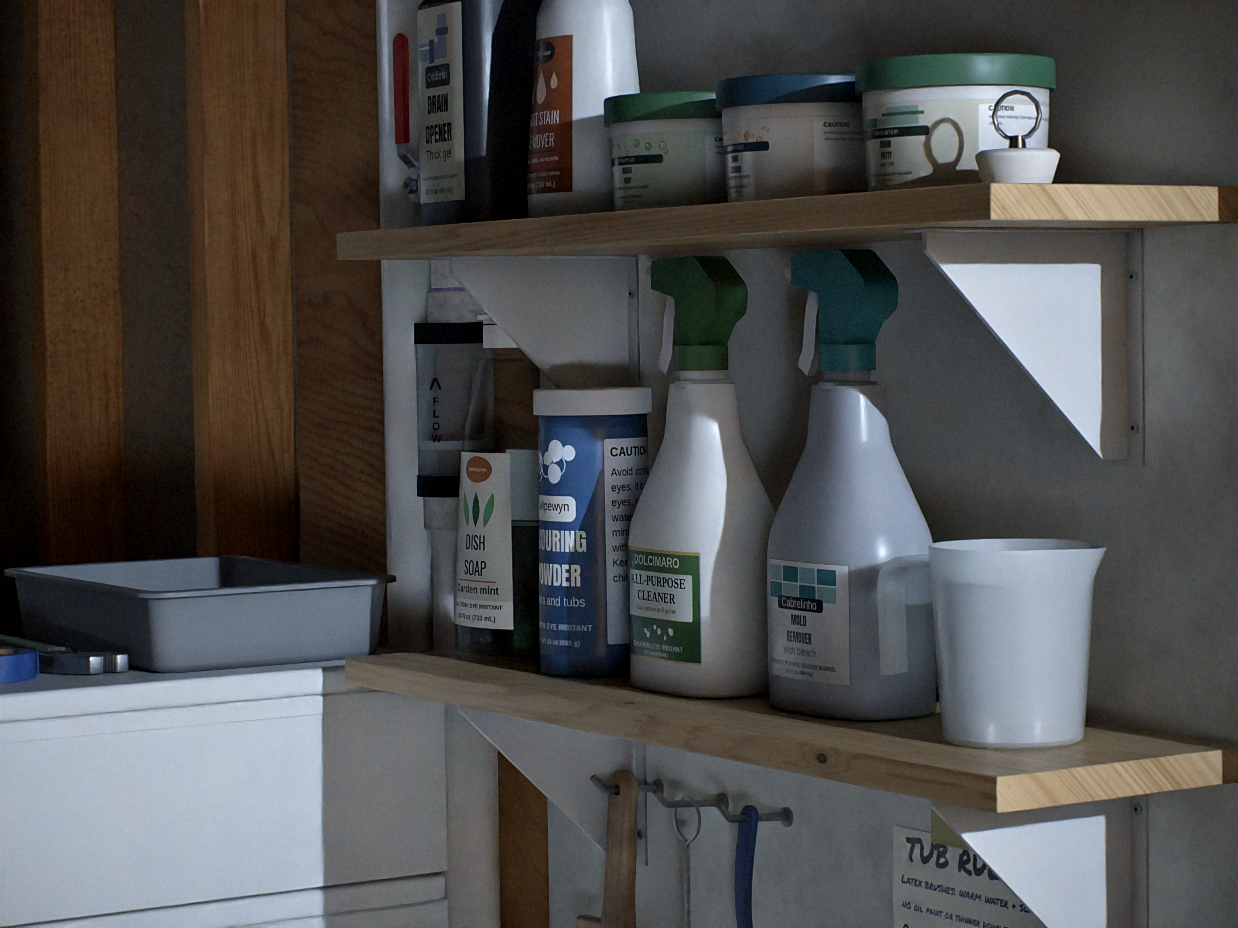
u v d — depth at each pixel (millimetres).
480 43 2057
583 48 1973
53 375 3134
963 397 1814
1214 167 1625
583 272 2103
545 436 1983
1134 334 1681
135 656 2155
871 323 1763
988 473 1797
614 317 2118
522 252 1989
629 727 1810
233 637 2149
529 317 2081
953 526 1827
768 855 2006
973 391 1806
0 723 2027
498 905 2306
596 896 2193
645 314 2108
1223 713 1635
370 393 2489
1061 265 1659
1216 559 1635
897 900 1886
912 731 1692
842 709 1739
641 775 2132
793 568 1769
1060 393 1661
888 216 1577
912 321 1853
